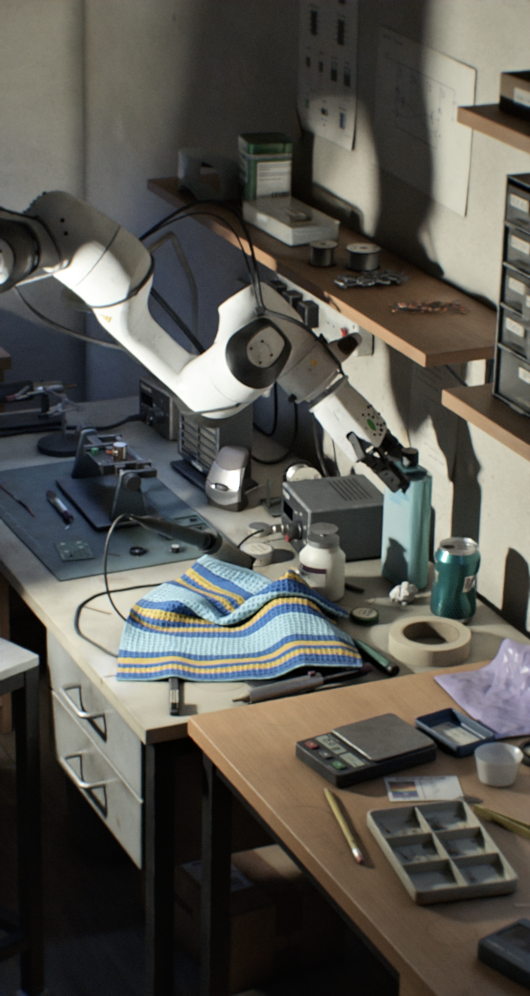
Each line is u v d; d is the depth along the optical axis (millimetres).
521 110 2723
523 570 3266
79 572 3399
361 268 3400
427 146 3350
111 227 3147
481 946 2431
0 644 3359
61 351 4843
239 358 3199
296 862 2734
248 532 3554
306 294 3727
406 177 3425
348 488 3492
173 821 3045
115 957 3797
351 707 2978
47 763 4405
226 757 2846
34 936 3490
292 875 3763
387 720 2891
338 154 3627
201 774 3080
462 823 2700
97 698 3165
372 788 2782
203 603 3243
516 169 3131
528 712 2972
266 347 3221
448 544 3256
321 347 3291
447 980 2406
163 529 3208
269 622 3195
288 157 3661
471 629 3254
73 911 3924
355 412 3293
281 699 2995
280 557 3475
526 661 3027
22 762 3380
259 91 3869
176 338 4374
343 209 3638
